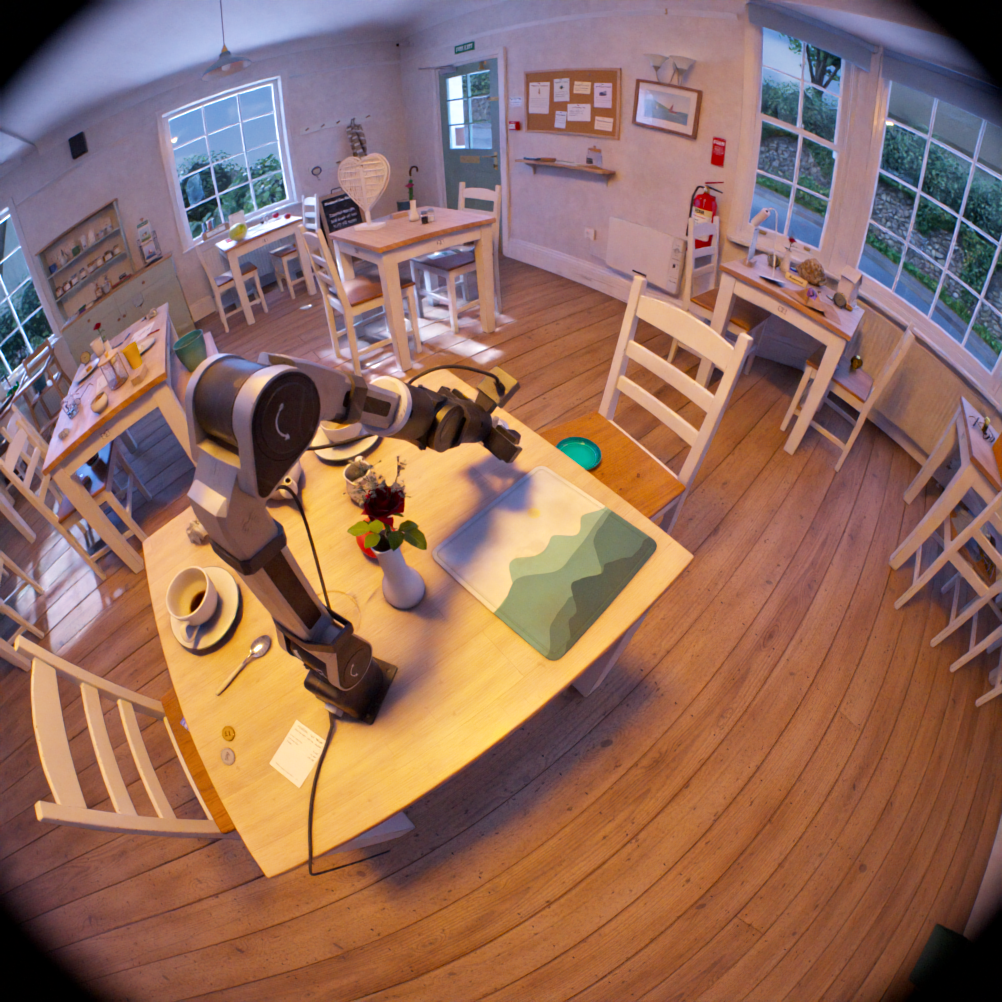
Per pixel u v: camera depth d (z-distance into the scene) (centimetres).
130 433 214.3
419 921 71.7
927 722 85.6
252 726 46.1
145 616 131.2
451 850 88.6
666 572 61.4
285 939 58.9
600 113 189.3
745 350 81.3
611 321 262.9
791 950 44.7
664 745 106.6
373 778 43.3
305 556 64.5
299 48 181.3
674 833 87.5
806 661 117.2
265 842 35.1
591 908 74.0
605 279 284.8
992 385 107.1
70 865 43.8
